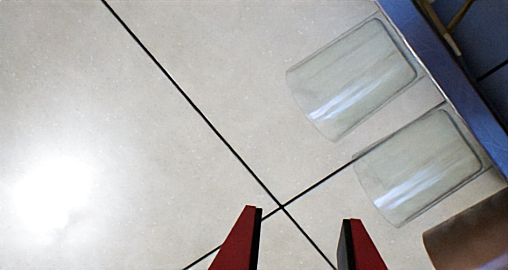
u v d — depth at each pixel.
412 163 0.670
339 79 0.643
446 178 0.673
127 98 0.677
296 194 0.700
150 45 0.650
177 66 0.656
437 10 0.605
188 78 0.660
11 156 0.721
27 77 0.680
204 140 0.686
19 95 0.689
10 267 0.784
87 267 0.771
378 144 0.670
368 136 0.663
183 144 0.691
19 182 0.734
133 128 0.690
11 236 0.765
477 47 0.615
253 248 0.171
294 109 0.661
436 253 0.556
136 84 0.669
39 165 0.722
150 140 0.693
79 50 0.661
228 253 0.165
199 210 0.722
